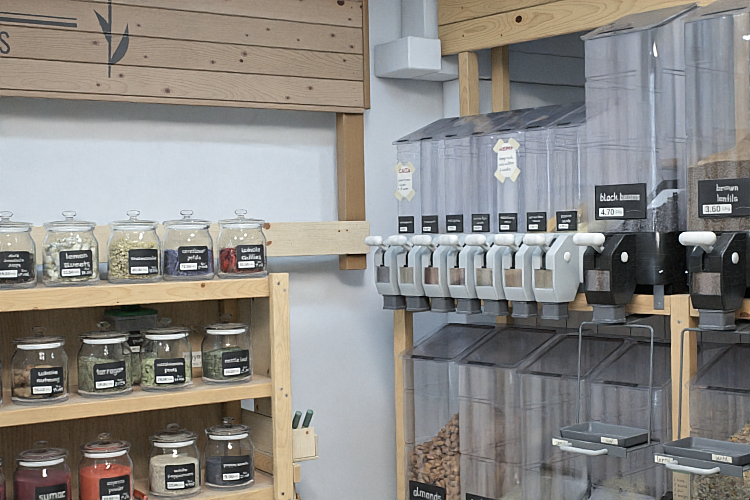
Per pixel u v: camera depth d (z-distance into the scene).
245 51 2.809
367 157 3.158
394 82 3.208
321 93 2.934
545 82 3.372
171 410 2.801
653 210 2.432
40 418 2.321
